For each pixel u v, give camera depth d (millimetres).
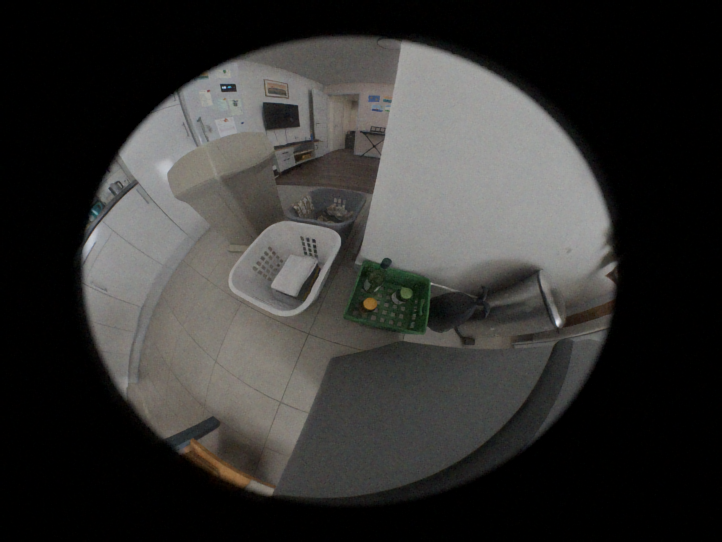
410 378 170
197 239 838
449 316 426
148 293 373
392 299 637
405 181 248
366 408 111
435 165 184
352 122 2845
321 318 601
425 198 269
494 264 343
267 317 579
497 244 273
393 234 426
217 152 197
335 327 582
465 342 493
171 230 508
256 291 514
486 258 342
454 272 485
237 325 533
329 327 581
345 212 771
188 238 732
